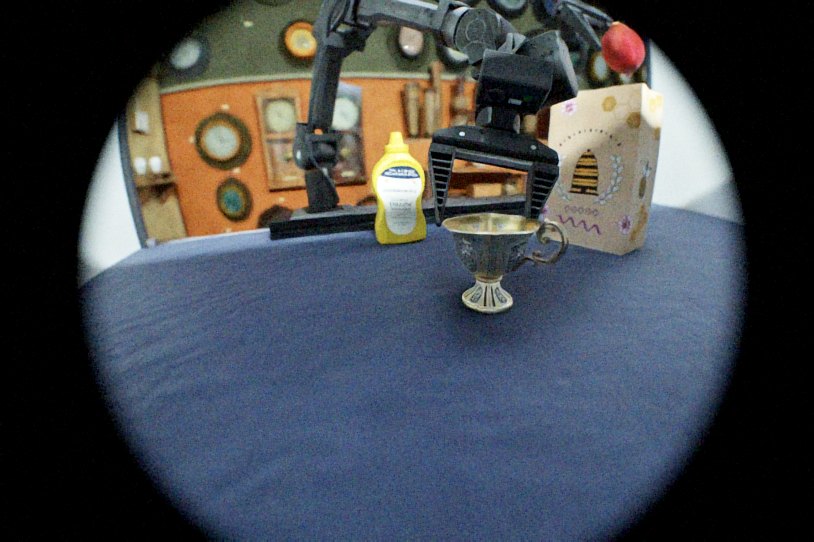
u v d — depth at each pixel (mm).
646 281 339
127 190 568
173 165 1621
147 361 224
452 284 355
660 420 153
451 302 311
